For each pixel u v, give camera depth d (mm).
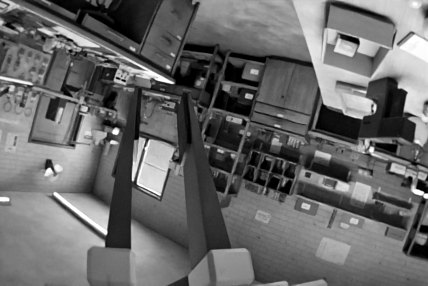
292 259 3435
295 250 3438
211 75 3909
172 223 4285
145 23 2114
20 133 3513
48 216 3359
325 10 626
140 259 3255
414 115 1153
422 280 2542
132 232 4029
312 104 3039
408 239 2742
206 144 3694
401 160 2466
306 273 3320
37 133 3876
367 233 3052
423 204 2589
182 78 4534
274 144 3756
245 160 3908
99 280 66
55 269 2273
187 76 4496
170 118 4520
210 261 79
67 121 4365
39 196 3874
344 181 3287
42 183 4081
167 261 3457
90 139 4807
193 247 101
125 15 2245
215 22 2914
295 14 2157
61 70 3947
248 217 3784
